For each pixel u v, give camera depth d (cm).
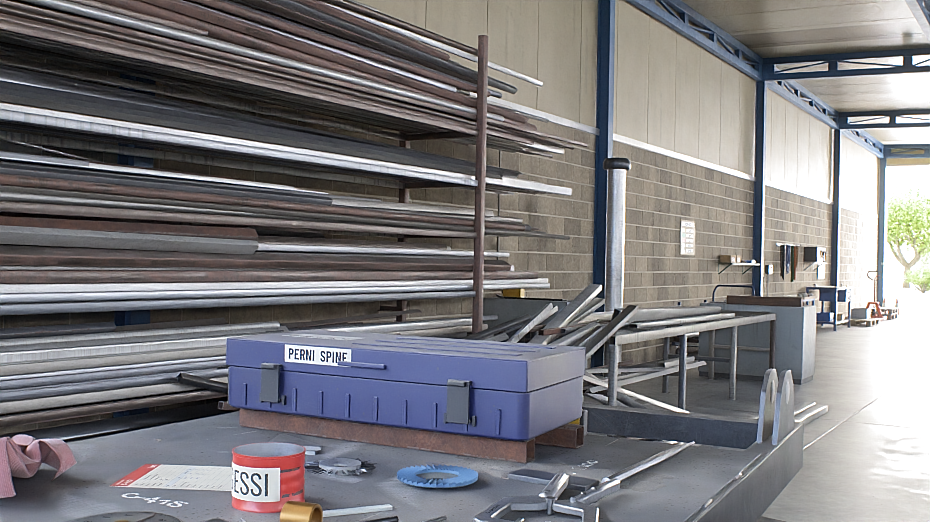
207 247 487.0
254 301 508.4
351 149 584.4
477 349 169.0
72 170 443.4
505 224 736.5
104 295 432.2
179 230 471.4
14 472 128.6
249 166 595.4
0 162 422.0
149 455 155.4
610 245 879.6
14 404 396.3
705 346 1078.9
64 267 421.1
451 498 132.5
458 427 157.9
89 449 158.6
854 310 2121.0
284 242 560.9
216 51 493.7
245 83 500.8
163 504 125.1
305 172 638.9
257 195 516.0
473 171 701.4
